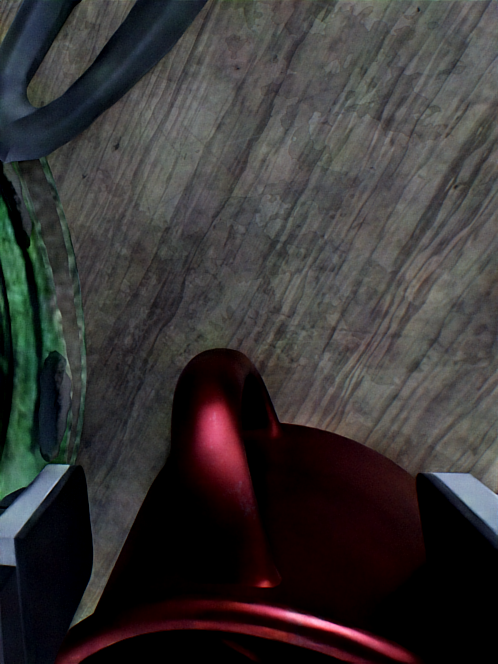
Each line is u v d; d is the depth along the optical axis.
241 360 0.114
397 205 0.127
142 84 0.149
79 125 0.110
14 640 0.078
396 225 0.128
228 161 0.142
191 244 0.149
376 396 0.135
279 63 0.133
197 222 0.148
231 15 0.136
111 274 0.161
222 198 0.144
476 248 0.122
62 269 0.129
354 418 0.138
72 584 0.099
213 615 0.079
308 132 0.133
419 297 0.128
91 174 0.159
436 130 0.122
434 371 0.129
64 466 0.112
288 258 0.139
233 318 0.147
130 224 0.156
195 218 0.148
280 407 0.146
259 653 0.157
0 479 0.148
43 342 0.132
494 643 0.070
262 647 0.156
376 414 0.136
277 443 0.131
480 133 0.119
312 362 0.141
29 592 0.081
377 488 0.115
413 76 0.122
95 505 0.175
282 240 0.139
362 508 0.107
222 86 0.140
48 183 0.129
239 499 0.089
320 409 0.141
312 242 0.136
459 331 0.126
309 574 0.088
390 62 0.124
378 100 0.126
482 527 0.071
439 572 0.088
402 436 0.134
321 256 0.136
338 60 0.128
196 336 0.153
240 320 0.147
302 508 0.106
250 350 0.147
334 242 0.134
